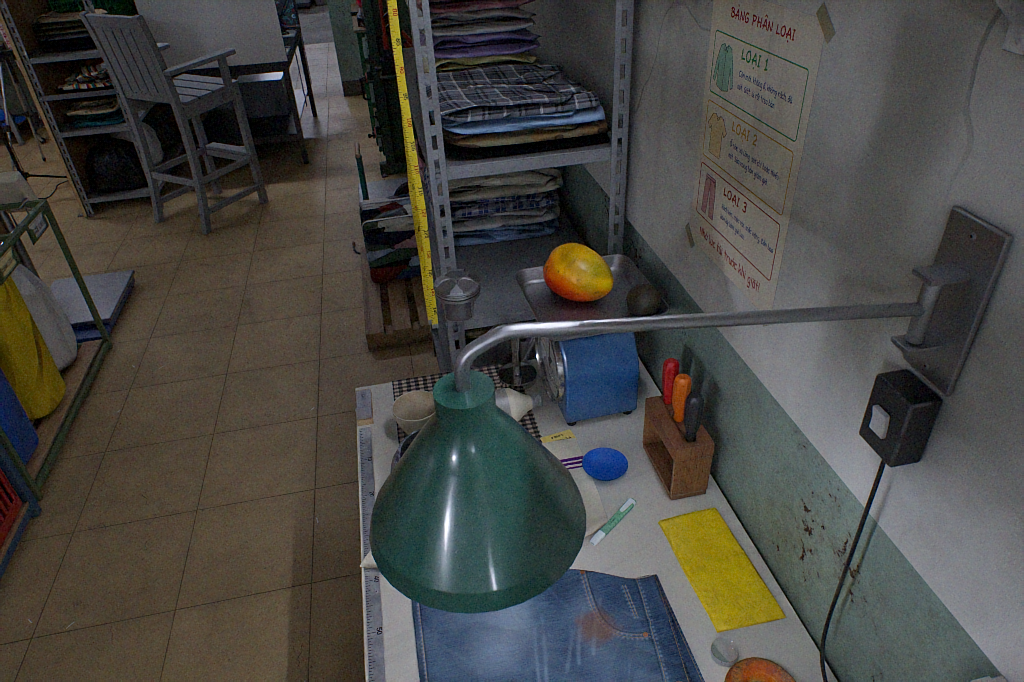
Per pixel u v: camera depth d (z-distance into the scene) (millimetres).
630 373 1443
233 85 4197
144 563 2249
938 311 710
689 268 1324
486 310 1708
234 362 3146
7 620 2100
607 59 1596
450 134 1479
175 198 4774
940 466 752
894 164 750
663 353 1533
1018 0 564
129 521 2399
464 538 627
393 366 3062
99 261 4043
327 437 2702
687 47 1190
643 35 1369
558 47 1986
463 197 1933
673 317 632
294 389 2961
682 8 1186
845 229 849
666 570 1188
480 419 620
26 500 2392
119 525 2386
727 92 1079
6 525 2268
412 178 1485
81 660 1981
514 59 1832
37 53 4145
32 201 2867
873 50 755
